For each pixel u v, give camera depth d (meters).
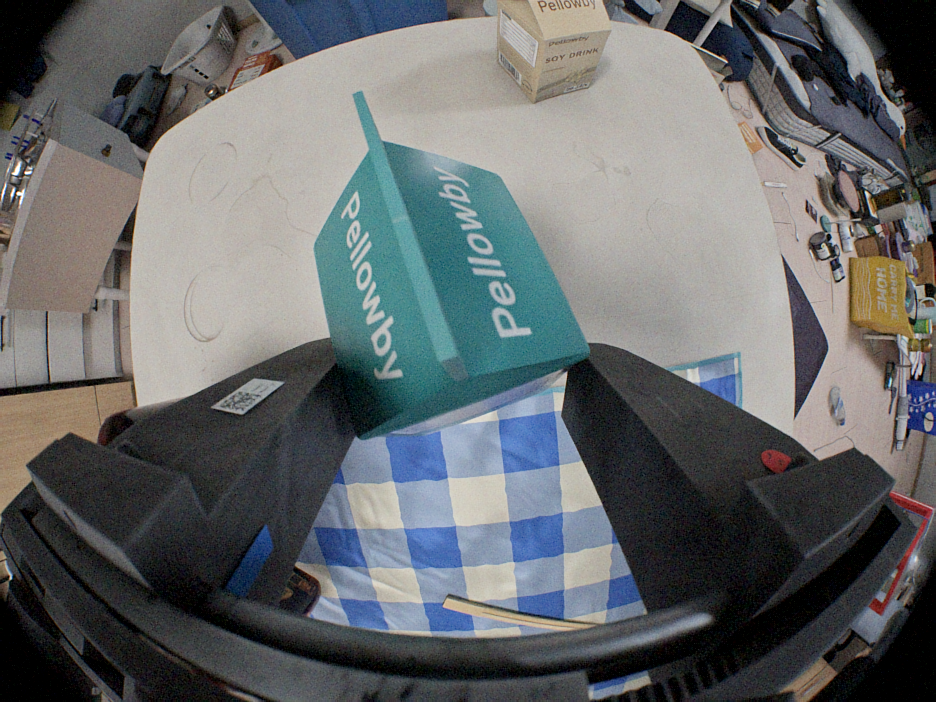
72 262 0.491
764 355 0.196
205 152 0.224
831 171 0.781
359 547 0.217
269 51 0.869
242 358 0.222
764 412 0.196
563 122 0.204
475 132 0.208
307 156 0.217
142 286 0.231
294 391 0.062
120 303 1.037
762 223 0.193
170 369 0.229
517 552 0.210
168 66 0.760
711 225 0.197
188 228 0.226
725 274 0.197
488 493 0.210
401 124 0.211
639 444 0.053
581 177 0.204
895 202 0.449
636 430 0.055
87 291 0.603
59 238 0.402
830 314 0.826
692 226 0.199
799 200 0.827
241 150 0.221
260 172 0.220
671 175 0.199
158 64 0.884
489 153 0.208
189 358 0.227
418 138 0.211
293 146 0.217
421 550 0.214
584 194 0.204
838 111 0.517
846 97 0.463
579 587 0.208
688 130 0.196
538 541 0.209
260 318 0.221
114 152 0.494
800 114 0.626
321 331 0.217
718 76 0.739
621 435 0.061
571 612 0.208
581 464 0.206
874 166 0.623
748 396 0.197
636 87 0.198
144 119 0.911
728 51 0.661
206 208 0.224
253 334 0.221
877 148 0.491
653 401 0.060
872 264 0.630
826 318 0.829
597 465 0.072
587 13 0.125
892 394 0.760
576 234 0.205
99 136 0.436
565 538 0.208
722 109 0.192
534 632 0.210
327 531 0.219
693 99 0.194
